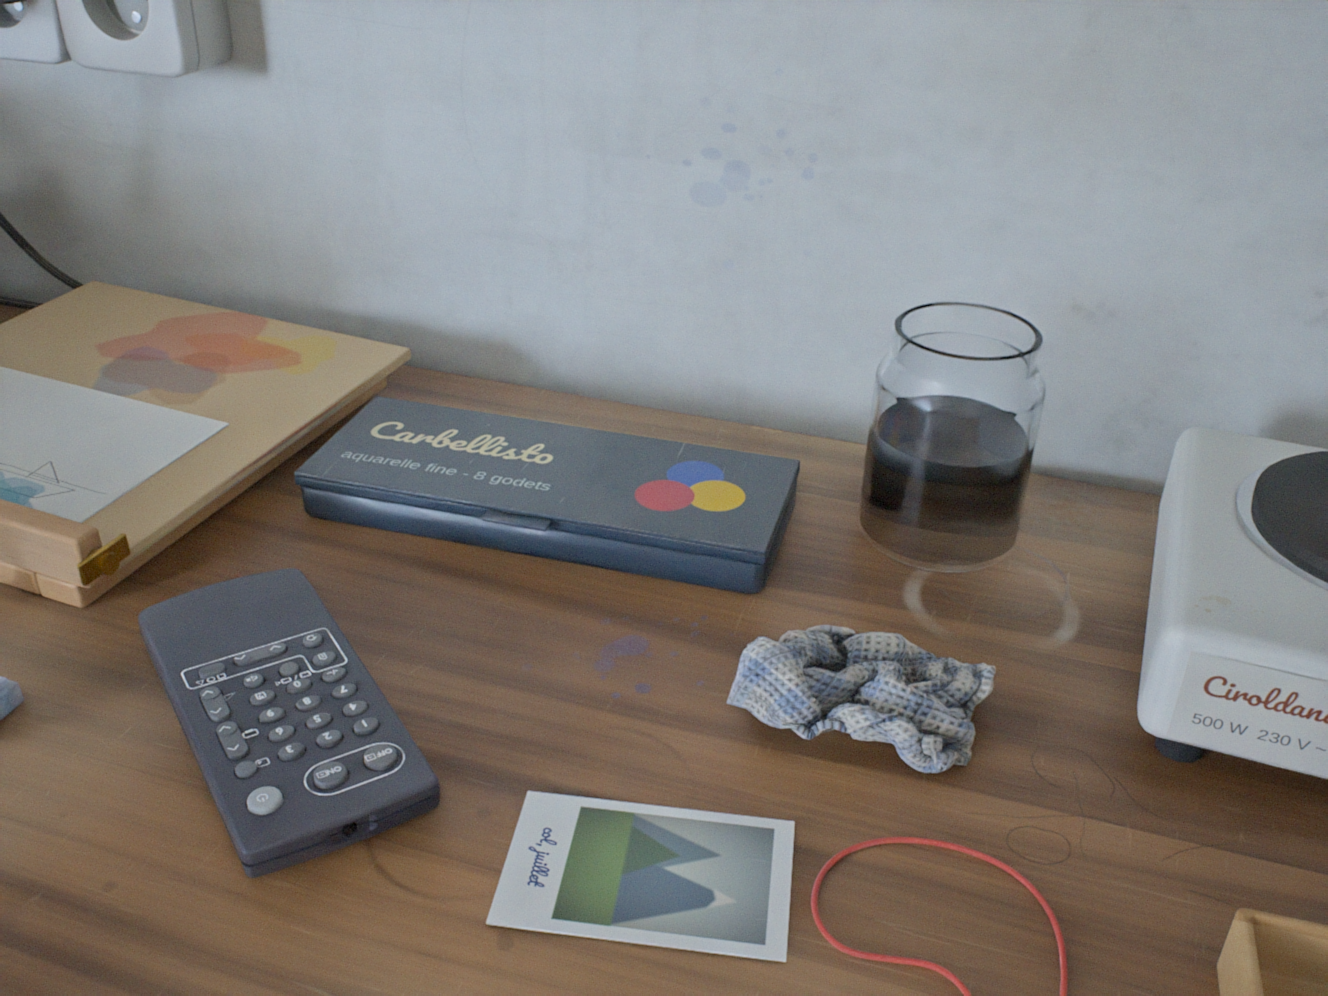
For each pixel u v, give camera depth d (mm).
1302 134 520
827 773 426
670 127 604
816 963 360
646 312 656
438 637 485
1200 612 410
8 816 401
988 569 534
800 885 384
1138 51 525
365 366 633
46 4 634
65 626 486
